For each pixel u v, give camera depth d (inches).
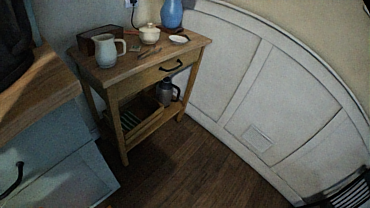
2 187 7.45
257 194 34.80
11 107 6.38
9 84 7.52
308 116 20.20
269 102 27.97
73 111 10.39
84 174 17.88
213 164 41.85
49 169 11.73
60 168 12.86
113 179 26.19
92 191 23.41
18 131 6.40
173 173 39.75
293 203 29.64
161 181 38.11
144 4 26.50
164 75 25.81
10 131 5.91
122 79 17.25
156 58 19.41
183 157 43.10
